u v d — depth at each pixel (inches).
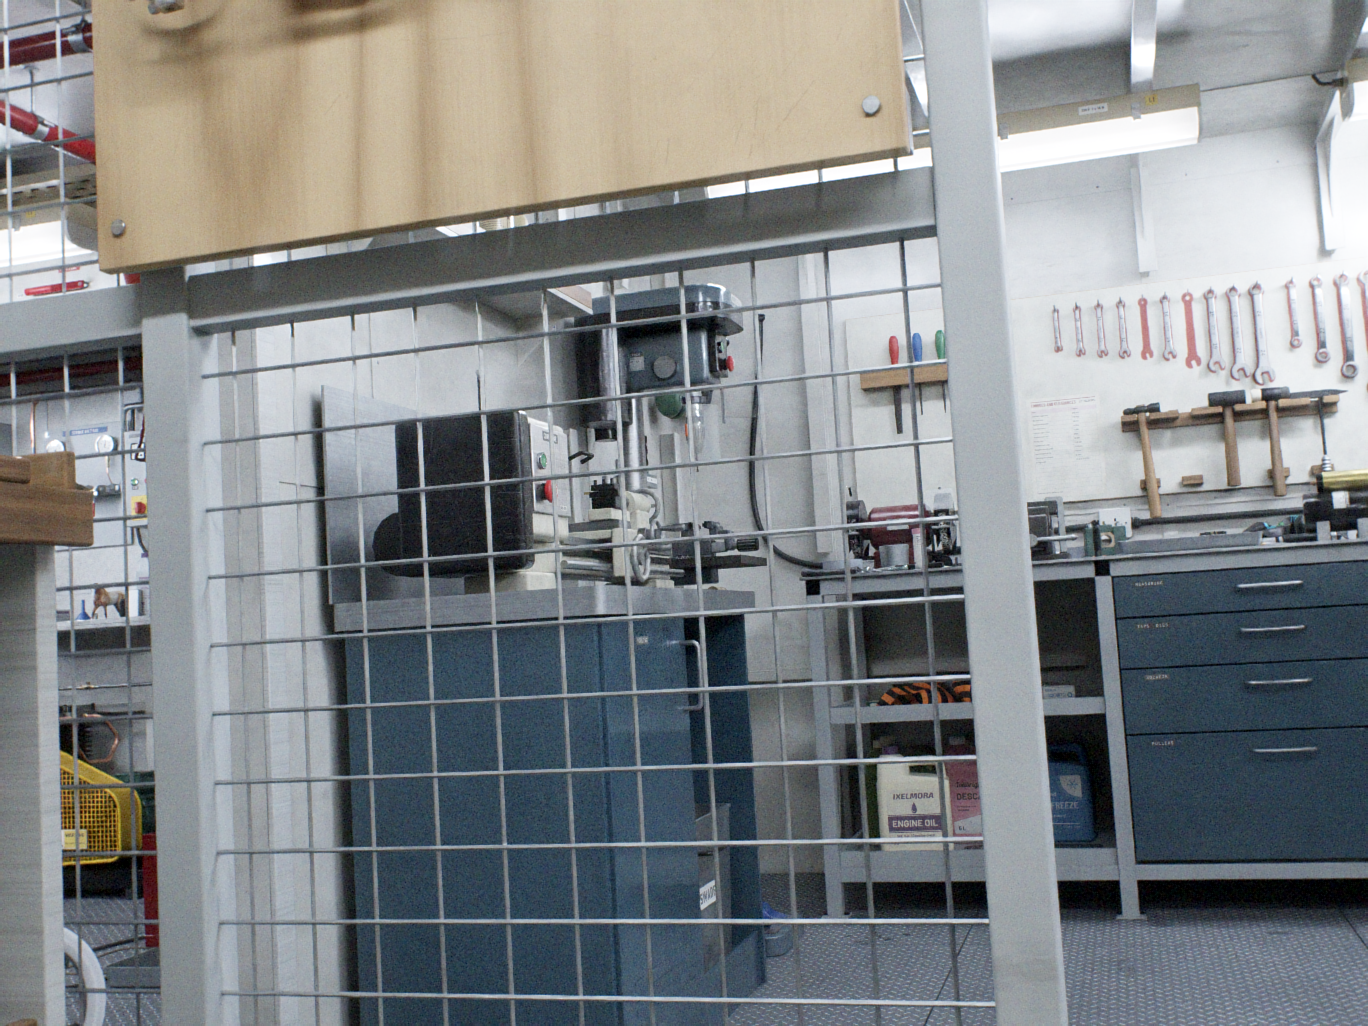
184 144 40.75
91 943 156.55
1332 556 134.78
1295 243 162.39
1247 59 142.47
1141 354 165.62
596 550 107.99
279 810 87.09
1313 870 133.74
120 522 209.47
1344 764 133.37
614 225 38.42
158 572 41.63
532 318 129.13
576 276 38.83
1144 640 139.15
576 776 88.59
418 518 92.16
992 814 34.43
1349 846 132.82
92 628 192.30
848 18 35.36
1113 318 166.77
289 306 41.15
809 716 175.02
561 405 39.07
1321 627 134.67
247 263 89.47
